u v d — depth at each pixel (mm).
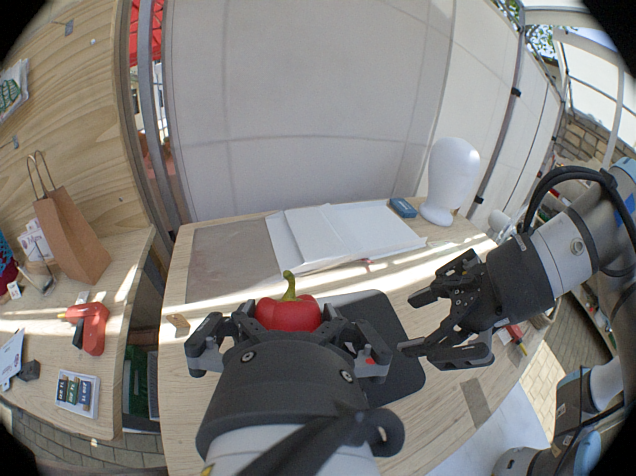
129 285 306
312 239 464
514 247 117
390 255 481
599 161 693
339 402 53
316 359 77
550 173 80
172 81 327
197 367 103
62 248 218
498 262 126
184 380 229
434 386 246
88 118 219
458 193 523
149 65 270
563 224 81
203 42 294
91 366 167
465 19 345
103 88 202
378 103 543
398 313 358
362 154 650
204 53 315
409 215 624
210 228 513
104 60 162
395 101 553
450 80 533
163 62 285
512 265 113
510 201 1320
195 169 497
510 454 125
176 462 129
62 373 125
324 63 424
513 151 920
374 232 540
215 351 115
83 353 176
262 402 50
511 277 111
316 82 456
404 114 594
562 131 1114
